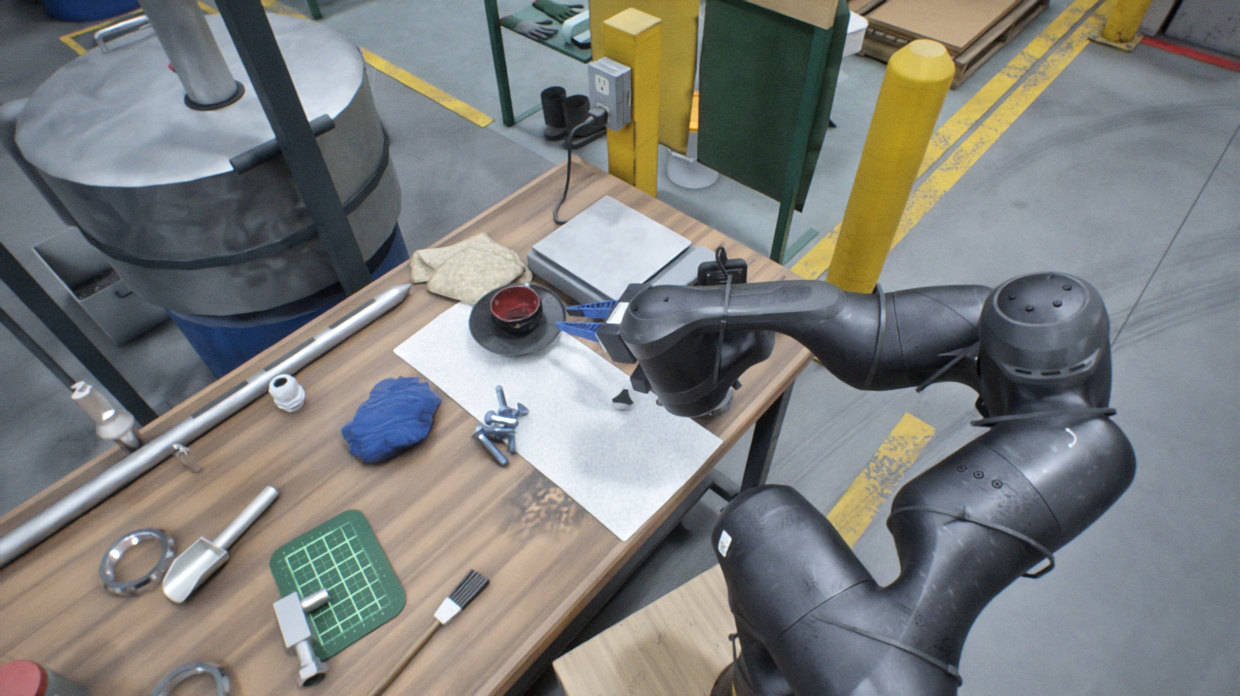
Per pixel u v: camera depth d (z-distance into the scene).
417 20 3.904
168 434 1.040
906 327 0.741
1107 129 3.189
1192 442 2.117
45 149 1.565
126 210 1.563
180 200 1.553
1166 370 2.295
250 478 1.028
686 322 0.793
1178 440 2.122
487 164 3.039
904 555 0.589
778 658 0.577
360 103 1.787
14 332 1.758
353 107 1.747
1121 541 1.915
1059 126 3.206
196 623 0.893
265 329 1.940
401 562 0.944
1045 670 1.703
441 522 0.981
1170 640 1.747
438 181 2.963
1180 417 2.176
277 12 3.967
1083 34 3.765
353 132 1.765
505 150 3.105
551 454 1.048
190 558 0.931
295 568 0.936
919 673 0.522
